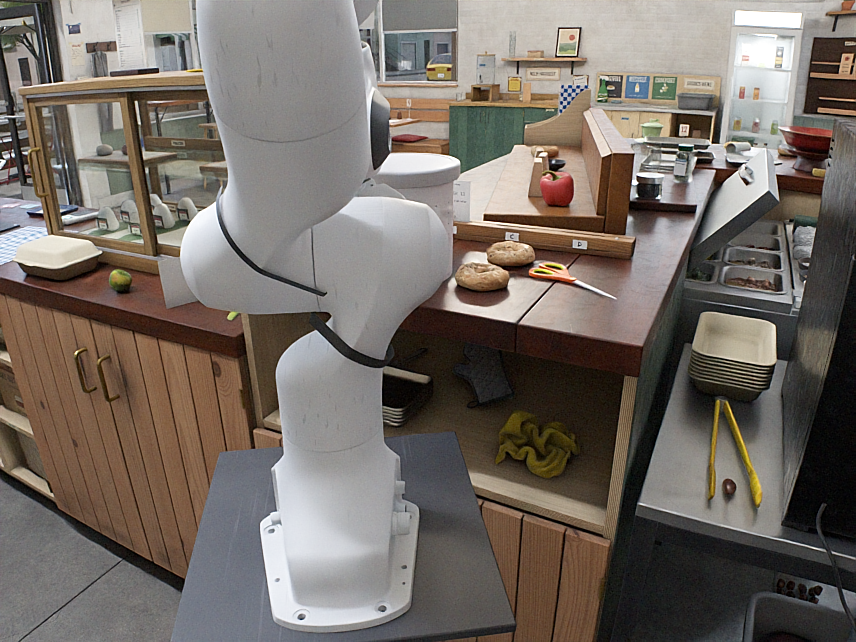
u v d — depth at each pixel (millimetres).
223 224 516
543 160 1564
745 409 1161
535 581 1085
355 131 437
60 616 1669
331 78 386
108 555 1908
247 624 601
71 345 1539
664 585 1496
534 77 6715
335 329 592
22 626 1631
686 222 1423
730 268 1576
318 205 465
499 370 1392
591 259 1184
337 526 612
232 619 607
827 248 922
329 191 458
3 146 8571
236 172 455
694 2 5722
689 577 1514
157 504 1618
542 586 1082
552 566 1054
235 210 498
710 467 973
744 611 1398
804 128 2150
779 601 1291
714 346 1286
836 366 750
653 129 2542
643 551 956
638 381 880
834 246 857
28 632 1613
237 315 1322
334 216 558
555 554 1042
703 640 1333
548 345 902
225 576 660
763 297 1384
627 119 5928
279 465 690
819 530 817
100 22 5872
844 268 753
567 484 1097
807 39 5367
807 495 825
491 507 1075
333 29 367
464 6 6800
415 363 1532
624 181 1287
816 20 5278
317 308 585
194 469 1469
